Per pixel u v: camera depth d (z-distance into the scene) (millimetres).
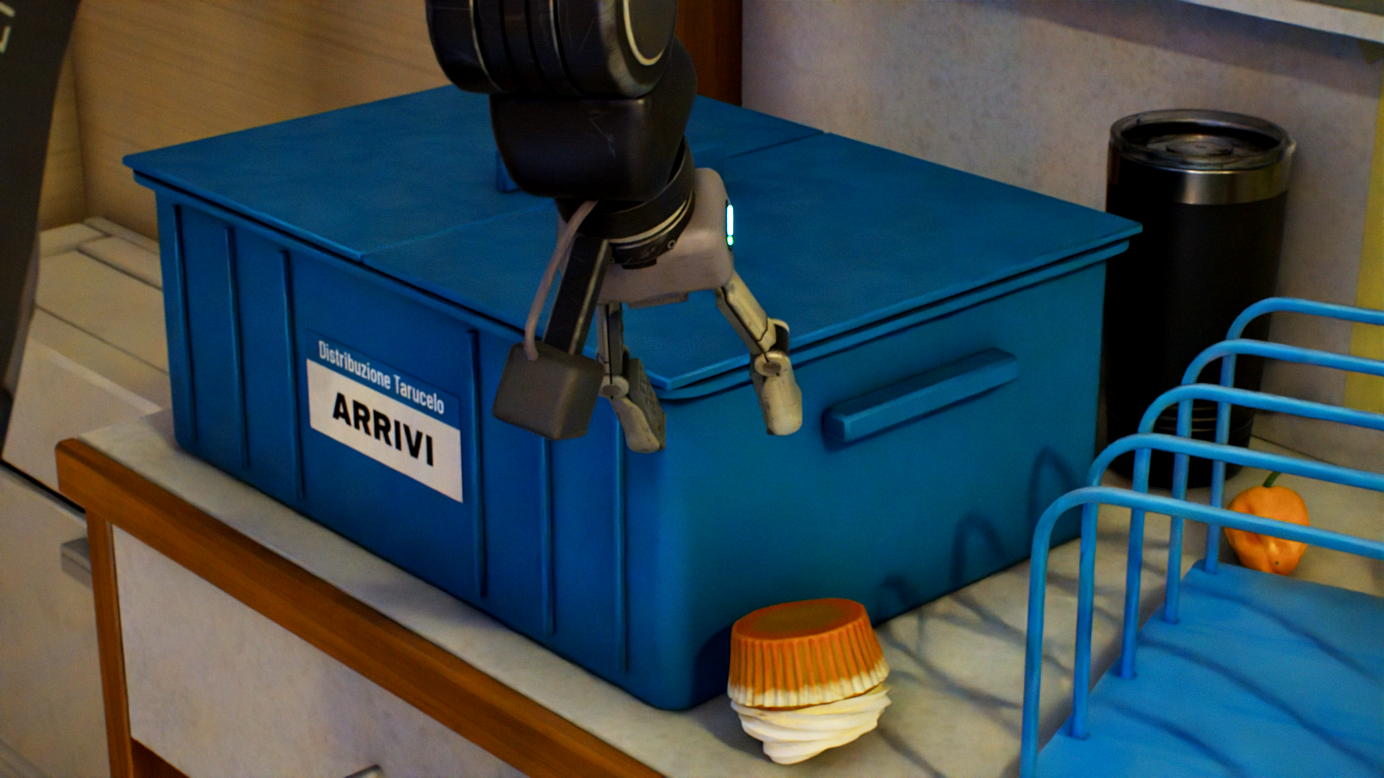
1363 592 1175
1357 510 1260
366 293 1158
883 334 1088
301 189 1230
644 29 723
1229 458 942
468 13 721
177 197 1247
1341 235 1274
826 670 1009
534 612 1119
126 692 1390
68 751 2121
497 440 1108
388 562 1206
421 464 1158
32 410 2023
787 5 1534
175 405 1322
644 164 756
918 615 1154
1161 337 1247
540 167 767
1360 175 1257
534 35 717
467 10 720
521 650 1123
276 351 1231
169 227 1281
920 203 1208
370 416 1180
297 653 1232
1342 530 1238
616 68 717
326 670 1215
